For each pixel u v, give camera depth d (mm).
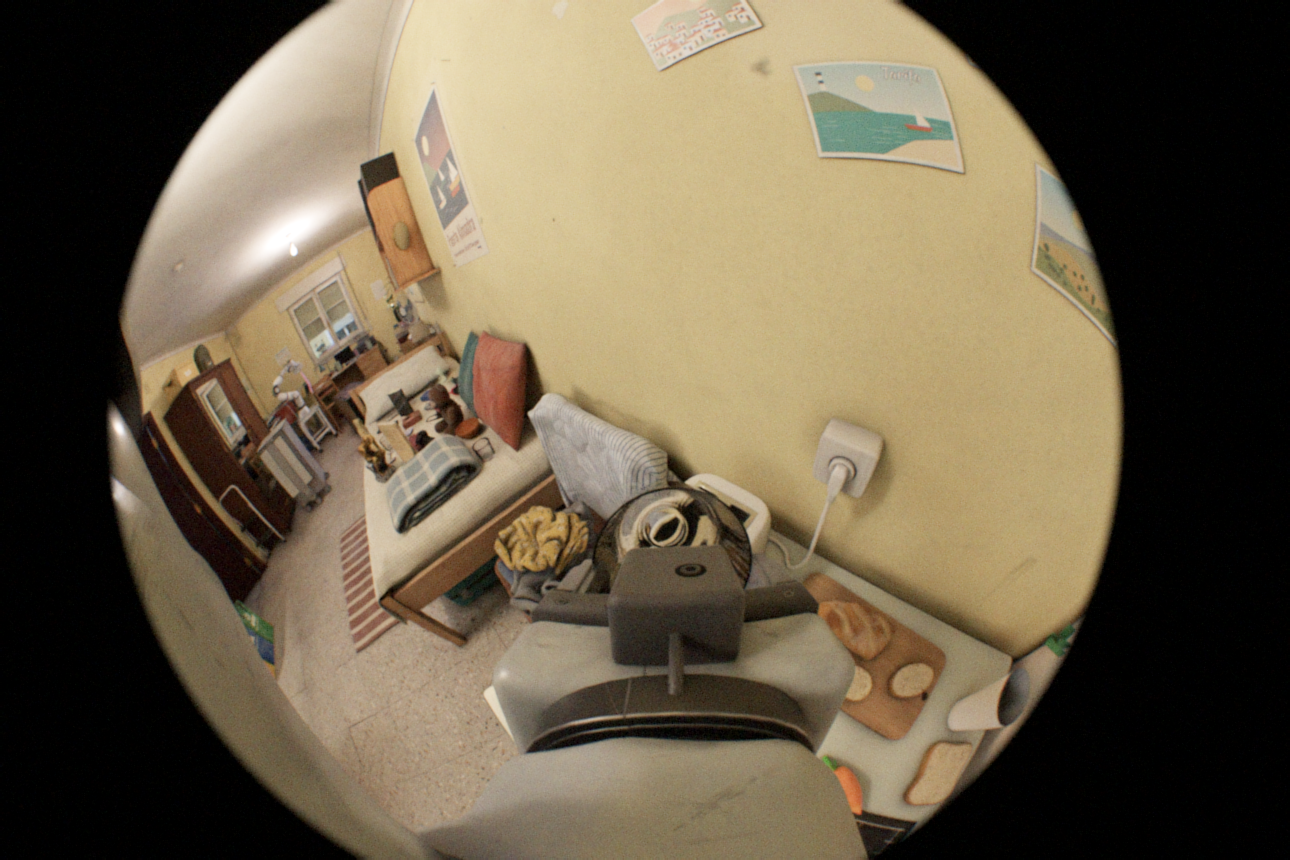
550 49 248
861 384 293
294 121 410
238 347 2319
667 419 655
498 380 1073
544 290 734
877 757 142
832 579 409
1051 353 71
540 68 289
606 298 576
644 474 644
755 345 391
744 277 343
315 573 1536
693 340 475
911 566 317
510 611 1236
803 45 96
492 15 205
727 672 55
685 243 376
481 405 1225
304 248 2274
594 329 670
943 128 64
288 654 921
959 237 121
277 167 630
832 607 347
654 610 62
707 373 493
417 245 1416
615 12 154
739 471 564
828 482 359
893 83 68
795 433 414
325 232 2339
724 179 276
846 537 419
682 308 453
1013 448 139
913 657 236
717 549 88
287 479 1914
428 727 756
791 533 532
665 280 444
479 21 225
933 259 156
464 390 1456
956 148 68
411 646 1103
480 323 1352
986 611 181
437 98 505
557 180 462
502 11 192
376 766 502
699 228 345
